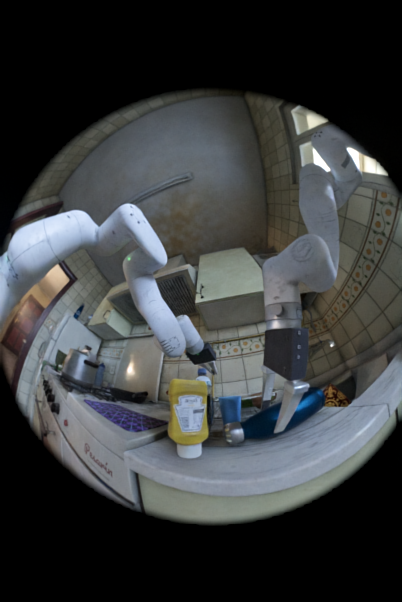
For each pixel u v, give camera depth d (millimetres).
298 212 594
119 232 157
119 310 895
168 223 1151
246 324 821
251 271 724
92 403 144
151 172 615
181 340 297
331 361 457
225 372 634
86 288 1168
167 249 1422
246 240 1386
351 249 290
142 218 180
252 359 649
